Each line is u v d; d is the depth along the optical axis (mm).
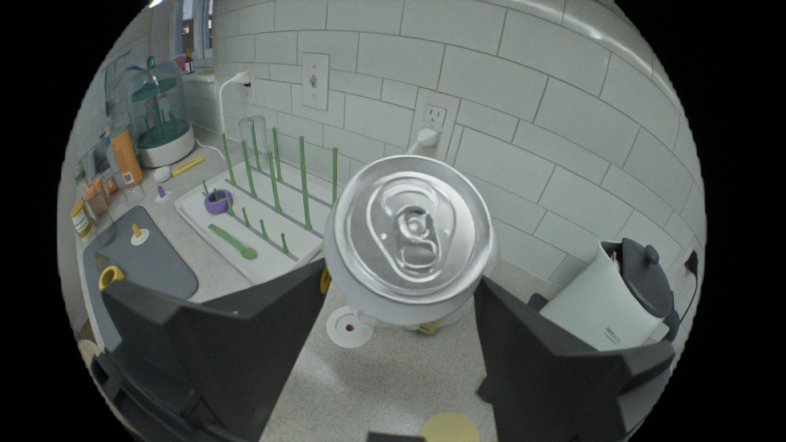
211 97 657
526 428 52
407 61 351
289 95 508
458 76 328
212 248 400
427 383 286
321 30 383
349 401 261
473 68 310
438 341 331
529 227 396
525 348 63
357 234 87
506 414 63
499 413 67
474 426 242
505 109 320
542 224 380
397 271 84
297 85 482
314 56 418
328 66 418
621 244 224
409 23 312
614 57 188
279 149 625
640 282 162
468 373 298
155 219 429
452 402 268
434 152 418
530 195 368
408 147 439
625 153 247
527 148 333
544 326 63
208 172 573
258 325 60
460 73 324
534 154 331
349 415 249
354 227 88
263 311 62
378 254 85
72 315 654
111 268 290
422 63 342
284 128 573
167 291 315
